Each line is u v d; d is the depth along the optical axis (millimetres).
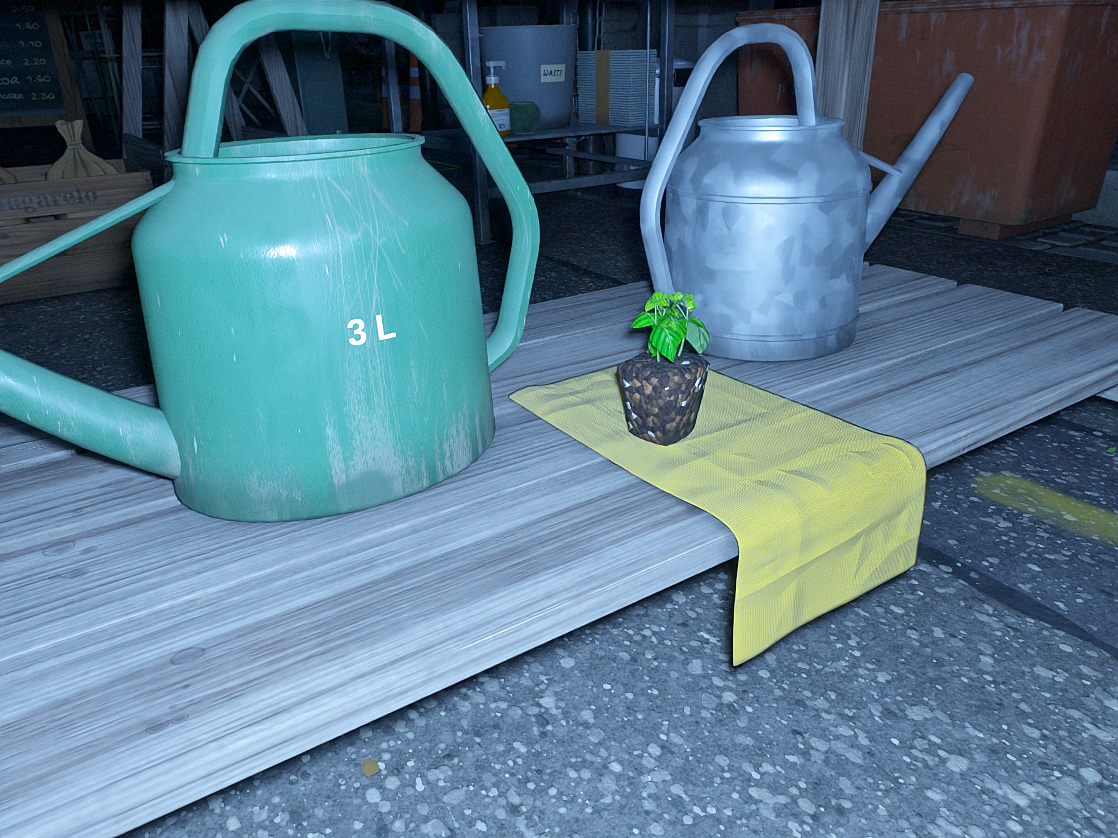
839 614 677
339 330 408
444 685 345
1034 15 1675
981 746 547
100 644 352
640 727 570
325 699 318
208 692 324
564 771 537
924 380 599
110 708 317
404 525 436
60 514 453
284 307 395
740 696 595
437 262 434
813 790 519
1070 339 671
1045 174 1811
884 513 474
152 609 374
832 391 585
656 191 593
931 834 488
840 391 584
